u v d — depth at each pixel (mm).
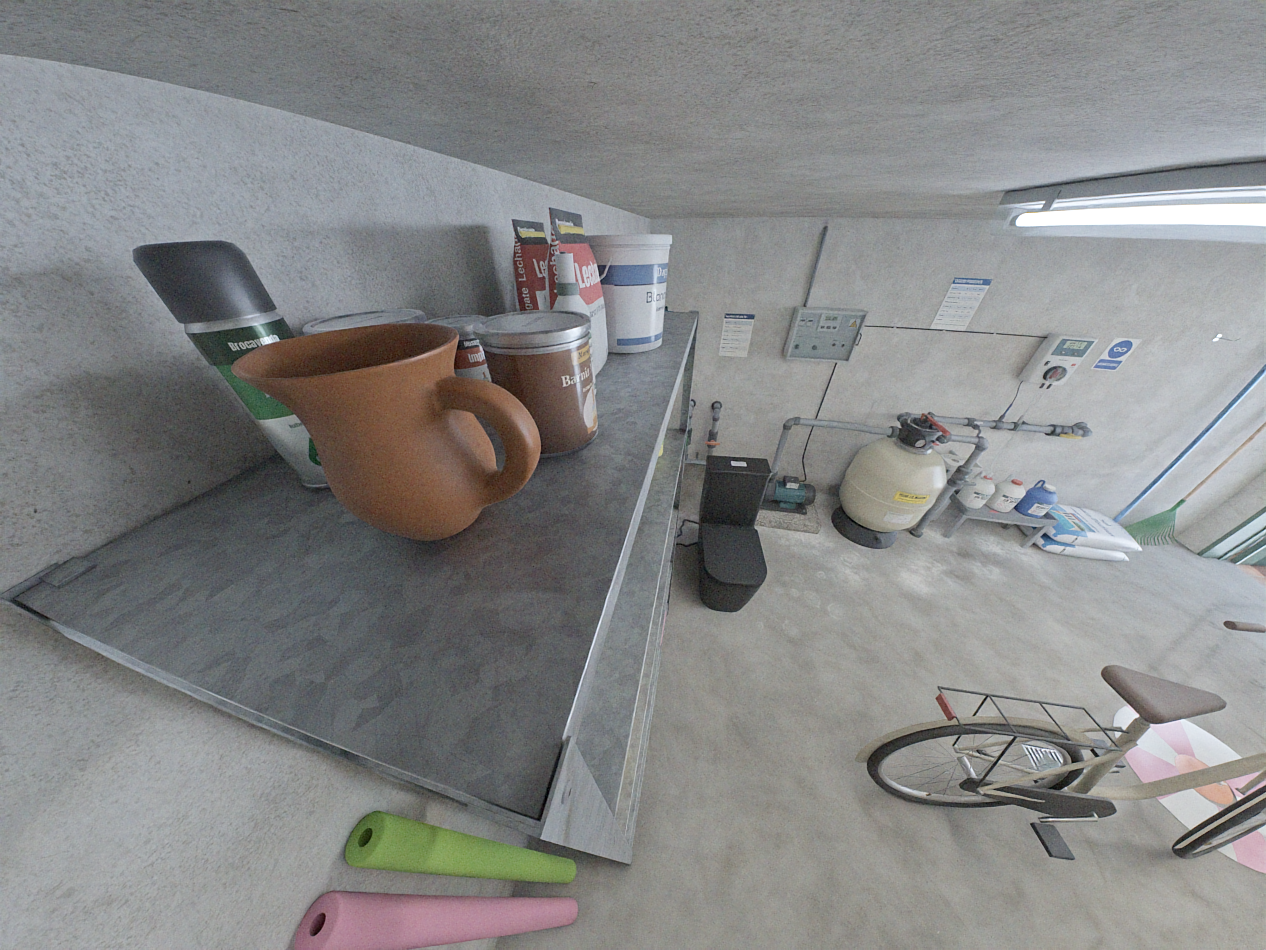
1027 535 2461
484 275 622
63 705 217
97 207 207
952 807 1277
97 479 226
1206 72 206
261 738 349
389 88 274
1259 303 1549
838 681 1682
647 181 759
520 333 245
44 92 175
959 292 1860
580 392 300
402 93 285
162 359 251
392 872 559
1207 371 1781
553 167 602
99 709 234
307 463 267
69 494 214
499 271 664
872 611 2001
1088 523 2269
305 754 398
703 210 1464
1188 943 938
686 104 329
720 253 2015
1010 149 443
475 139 426
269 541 233
